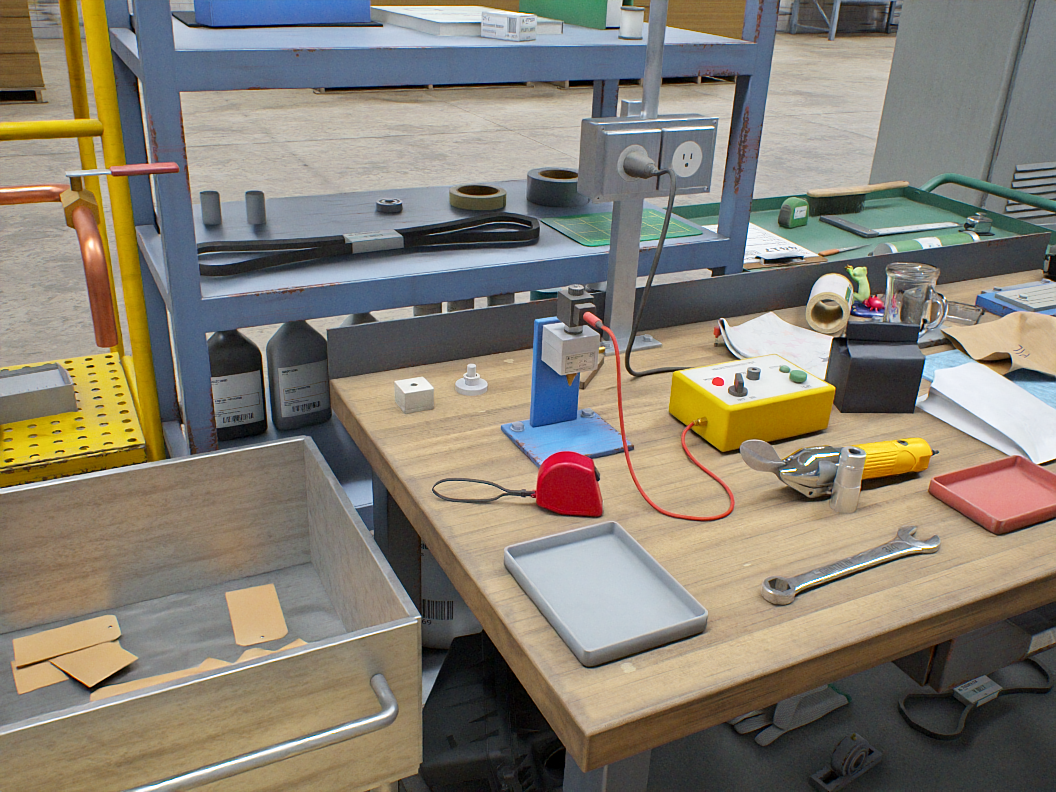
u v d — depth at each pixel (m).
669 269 1.664
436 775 1.445
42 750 0.853
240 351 1.705
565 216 1.772
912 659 1.123
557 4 1.728
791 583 0.946
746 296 1.627
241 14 1.425
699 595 0.943
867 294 1.664
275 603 1.316
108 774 0.893
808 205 2.433
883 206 2.666
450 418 1.258
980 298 1.718
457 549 0.996
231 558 1.344
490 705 1.501
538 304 1.450
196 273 1.312
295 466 1.330
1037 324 1.508
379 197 1.850
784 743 1.664
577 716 0.792
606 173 1.311
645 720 0.800
